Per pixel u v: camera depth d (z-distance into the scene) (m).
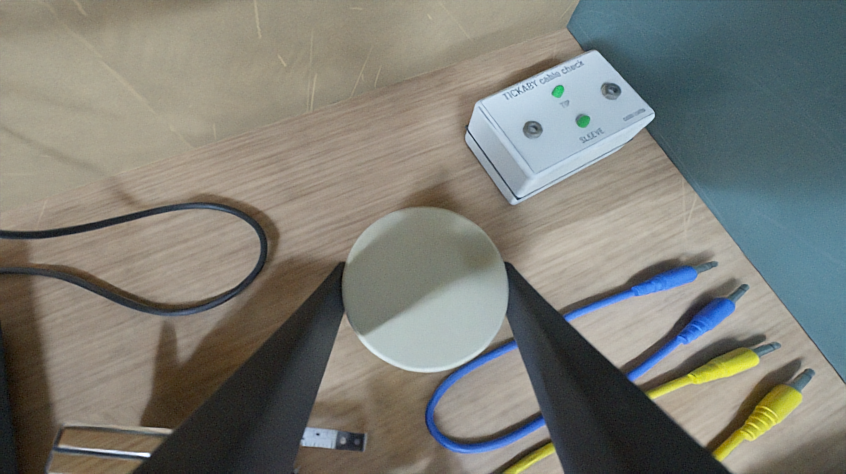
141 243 0.145
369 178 0.159
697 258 0.152
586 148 0.133
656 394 0.129
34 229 0.145
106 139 0.137
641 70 0.164
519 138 0.133
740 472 0.125
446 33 0.162
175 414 0.105
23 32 0.096
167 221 0.149
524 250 0.151
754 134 0.133
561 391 0.070
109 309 0.136
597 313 0.143
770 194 0.135
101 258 0.142
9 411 0.118
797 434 0.130
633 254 0.152
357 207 0.154
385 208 0.155
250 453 0.053
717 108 0.141
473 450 0.122
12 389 0.125
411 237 0.114
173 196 0.153
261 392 0.062
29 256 0.142
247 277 0.138
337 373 0.131
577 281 0.147
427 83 0.179
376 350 0.102
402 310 0.106
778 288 0.146
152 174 0.156
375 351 0.102
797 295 0.140
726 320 0.144
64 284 0.138
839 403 0.135
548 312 0.087
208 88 0.136
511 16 0.170
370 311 0.106
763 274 0.149
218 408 0.058
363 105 0.173
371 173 0.160
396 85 0.178
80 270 0.140
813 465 0.127
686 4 0.137
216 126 0.154
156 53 0.116
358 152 0.164
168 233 0.147
